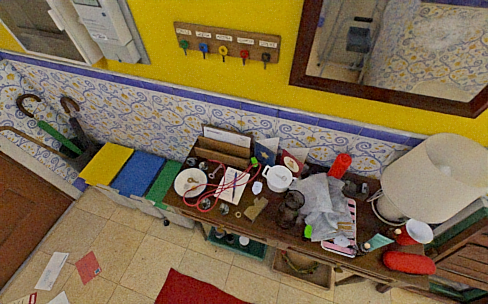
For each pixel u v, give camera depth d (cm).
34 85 130.0
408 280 74.6
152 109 111.0
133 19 74.3
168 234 163.6
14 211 140.4
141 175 140.3
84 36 82.4
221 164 102.1
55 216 167.9
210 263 151.6
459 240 91.7
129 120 126.8
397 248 80.6
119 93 109.2
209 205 89.6
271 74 74.6
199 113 101.6
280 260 151.4
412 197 65.6
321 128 84.8
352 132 80.7
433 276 131.0
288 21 59.9
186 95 93.5
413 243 75.8
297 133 91.4
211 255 154.6
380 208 85.1
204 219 101.3
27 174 142.3
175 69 86.5
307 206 83.3
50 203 161.6
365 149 86.4
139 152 151.0
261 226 86.2
